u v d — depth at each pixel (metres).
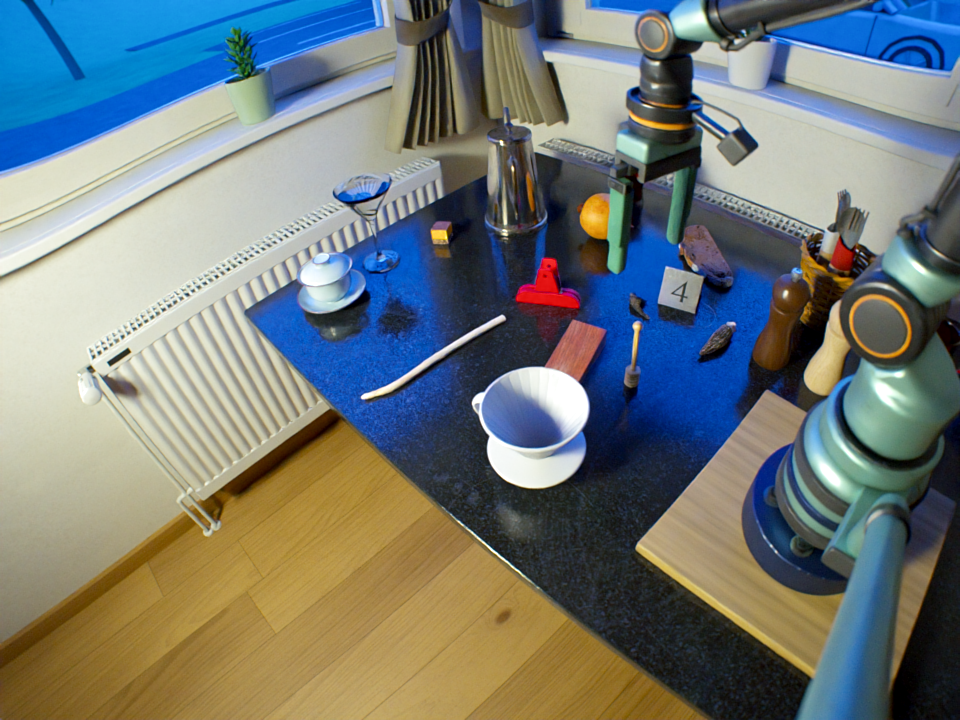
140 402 1.041
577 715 0.985
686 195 0.527
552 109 1.358
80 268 0.901
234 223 1.149
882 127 0.847
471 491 0.617
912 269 0.289
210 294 1.076
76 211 0.873
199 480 1.248
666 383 0.714
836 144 0.926
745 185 1.149
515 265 0.942
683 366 0.734
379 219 1.345
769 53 0.930
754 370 0.716
